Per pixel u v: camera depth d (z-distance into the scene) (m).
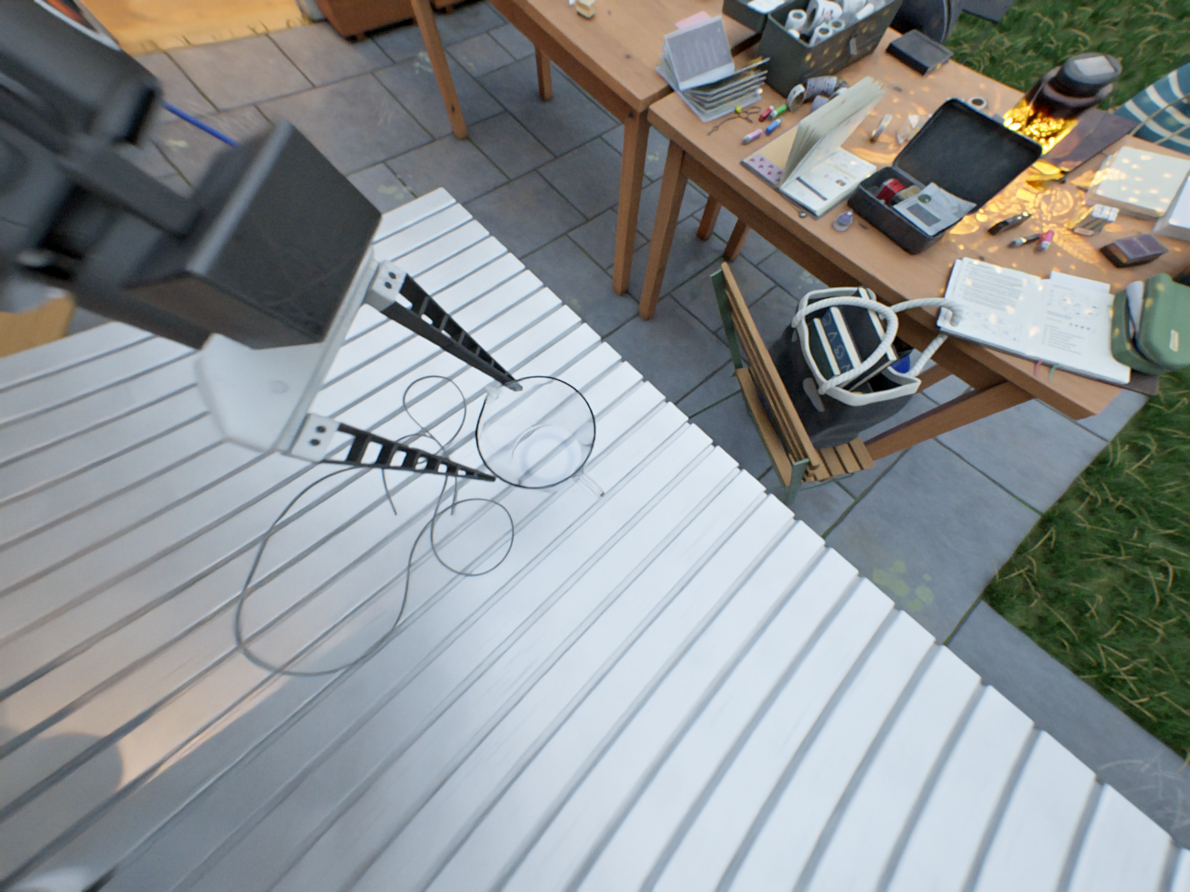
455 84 2.165
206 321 0.136
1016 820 0.380
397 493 0.455
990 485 1.453
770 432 0.984
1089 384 0.725
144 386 0.488
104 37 0.138
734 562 0.446
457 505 0.453
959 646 1.243
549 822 0.356
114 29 2.055
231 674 0.384
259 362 0.175
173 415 0.476
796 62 0.955
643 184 1.981
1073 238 0.858
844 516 1.382
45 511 0.432
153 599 0.405
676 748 0.378
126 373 0.493
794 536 0.462
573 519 0.454
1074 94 0.764
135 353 0.503
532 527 0.448
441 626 0.405
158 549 0.422
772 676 0.405
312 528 0.435
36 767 0.361
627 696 0.390
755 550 0.453
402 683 0.395
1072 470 1.493
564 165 1.998
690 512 0.466
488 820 0.353
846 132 0.877
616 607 0.420
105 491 0.441
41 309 0.761
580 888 0.341
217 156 0.143
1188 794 1.158
